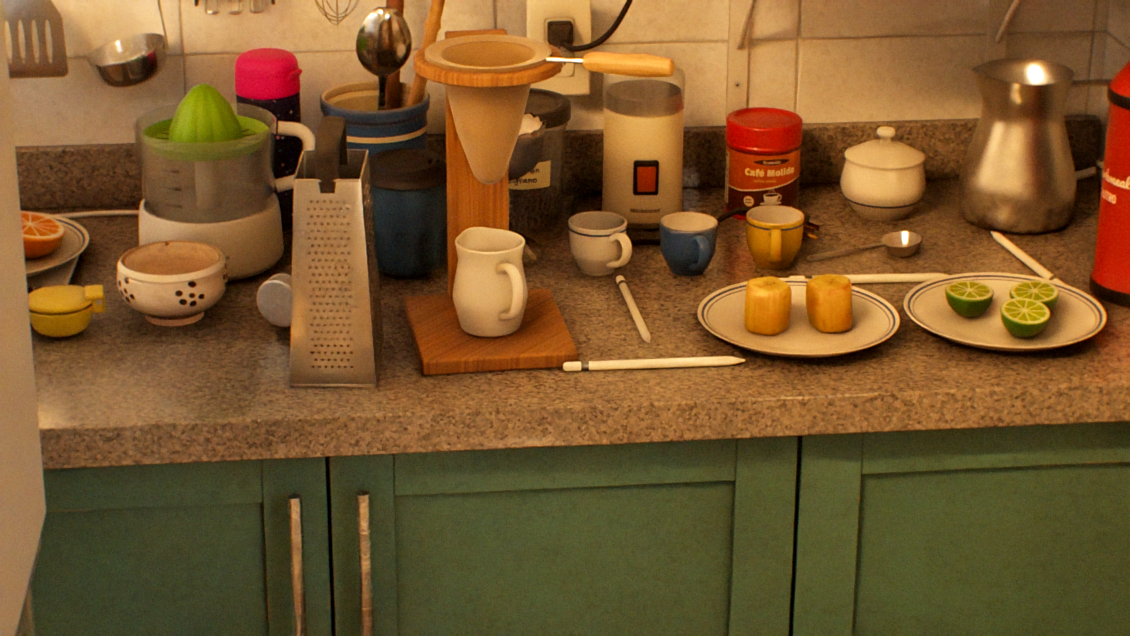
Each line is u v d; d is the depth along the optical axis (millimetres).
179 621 2228
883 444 2238
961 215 2636
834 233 2578
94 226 2584
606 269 2445
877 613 2316
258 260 2423
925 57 2715
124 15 2587
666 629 2294
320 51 2629
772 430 2173
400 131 2500
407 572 2237
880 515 2275
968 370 2224
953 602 2321
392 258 2412
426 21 2500
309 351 2166
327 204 2121
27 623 1967
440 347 2228
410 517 2216
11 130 1848
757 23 2676
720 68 2690
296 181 2114
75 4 2576
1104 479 2290
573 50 2527
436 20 2496
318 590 2224
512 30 2645
